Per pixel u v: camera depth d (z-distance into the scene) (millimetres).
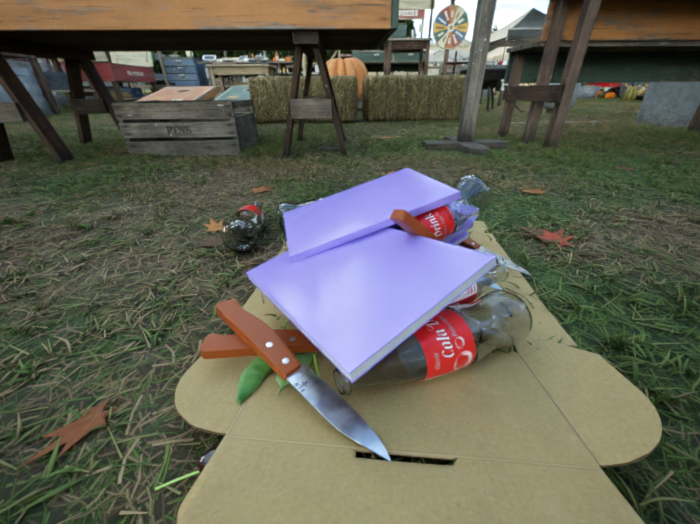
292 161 1234
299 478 191
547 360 307
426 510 173
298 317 266
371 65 6448
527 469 200
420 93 2521
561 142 1530
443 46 6096
